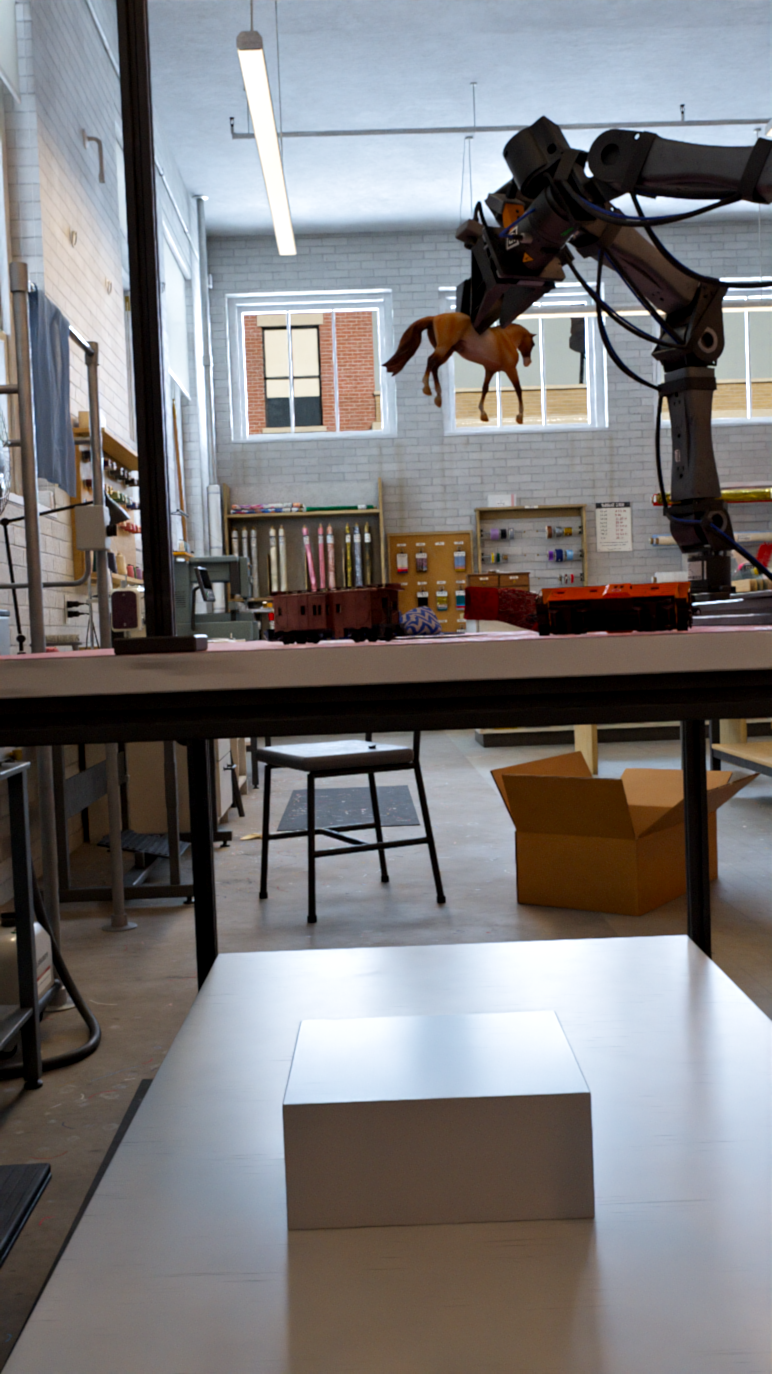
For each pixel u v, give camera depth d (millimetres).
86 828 5125
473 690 900
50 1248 1676
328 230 10387
